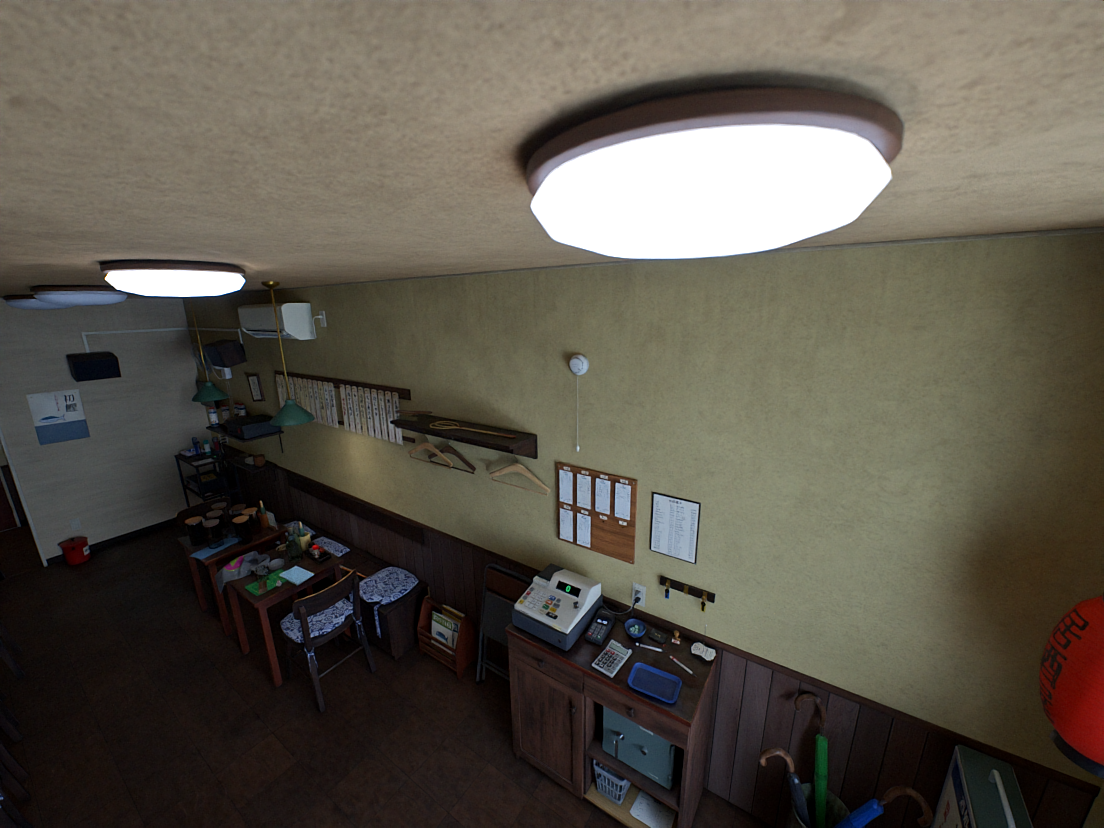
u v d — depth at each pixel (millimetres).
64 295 2501
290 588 2836
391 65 337
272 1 262
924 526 1469
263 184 645
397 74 350
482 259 1728
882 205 854
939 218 991
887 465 1493
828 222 483
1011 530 1342
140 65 324
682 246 542
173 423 5027
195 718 2653
